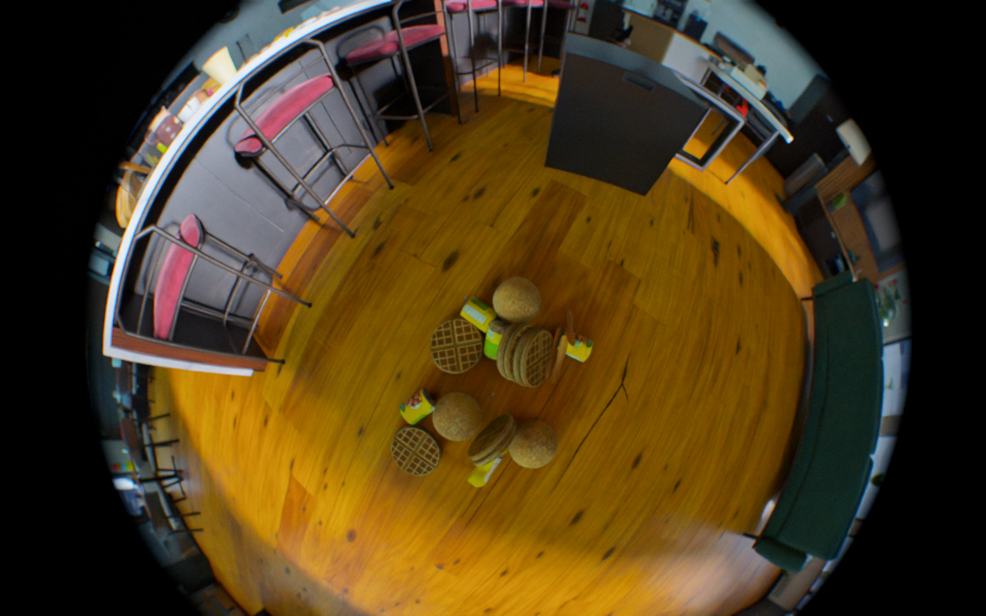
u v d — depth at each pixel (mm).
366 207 908
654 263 847
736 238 898
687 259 855
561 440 723
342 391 753
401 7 300
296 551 560
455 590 578
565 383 761
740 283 839
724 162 1068
